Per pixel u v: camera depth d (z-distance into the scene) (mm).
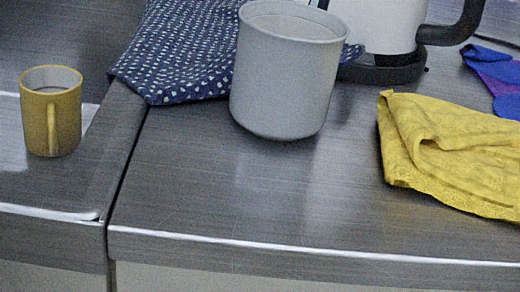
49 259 338
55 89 663
